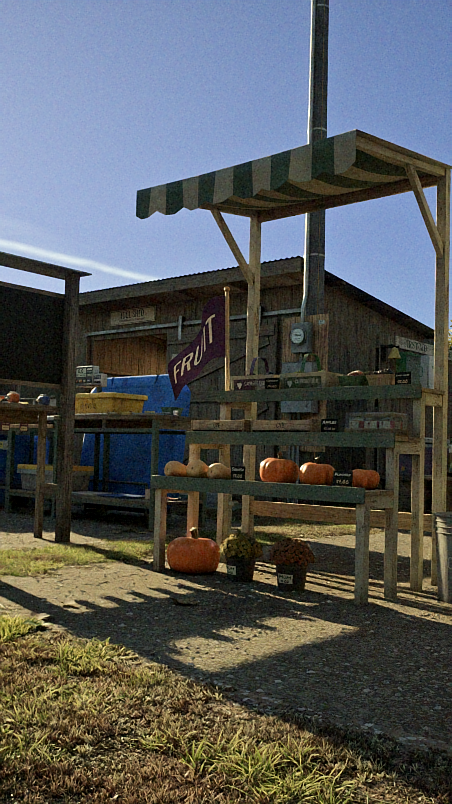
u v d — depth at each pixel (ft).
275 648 7.987
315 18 26.470
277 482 11.575
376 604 10.486
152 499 18.897
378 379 12.443
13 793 4.486
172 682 6.669
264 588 11.467
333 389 12.599
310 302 25.959
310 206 14.113
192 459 13.532
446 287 12.354
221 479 11.959
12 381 15.674
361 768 4.985
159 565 12.832
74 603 9.739
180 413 20.413
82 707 5.966
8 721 5.609
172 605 9.995
